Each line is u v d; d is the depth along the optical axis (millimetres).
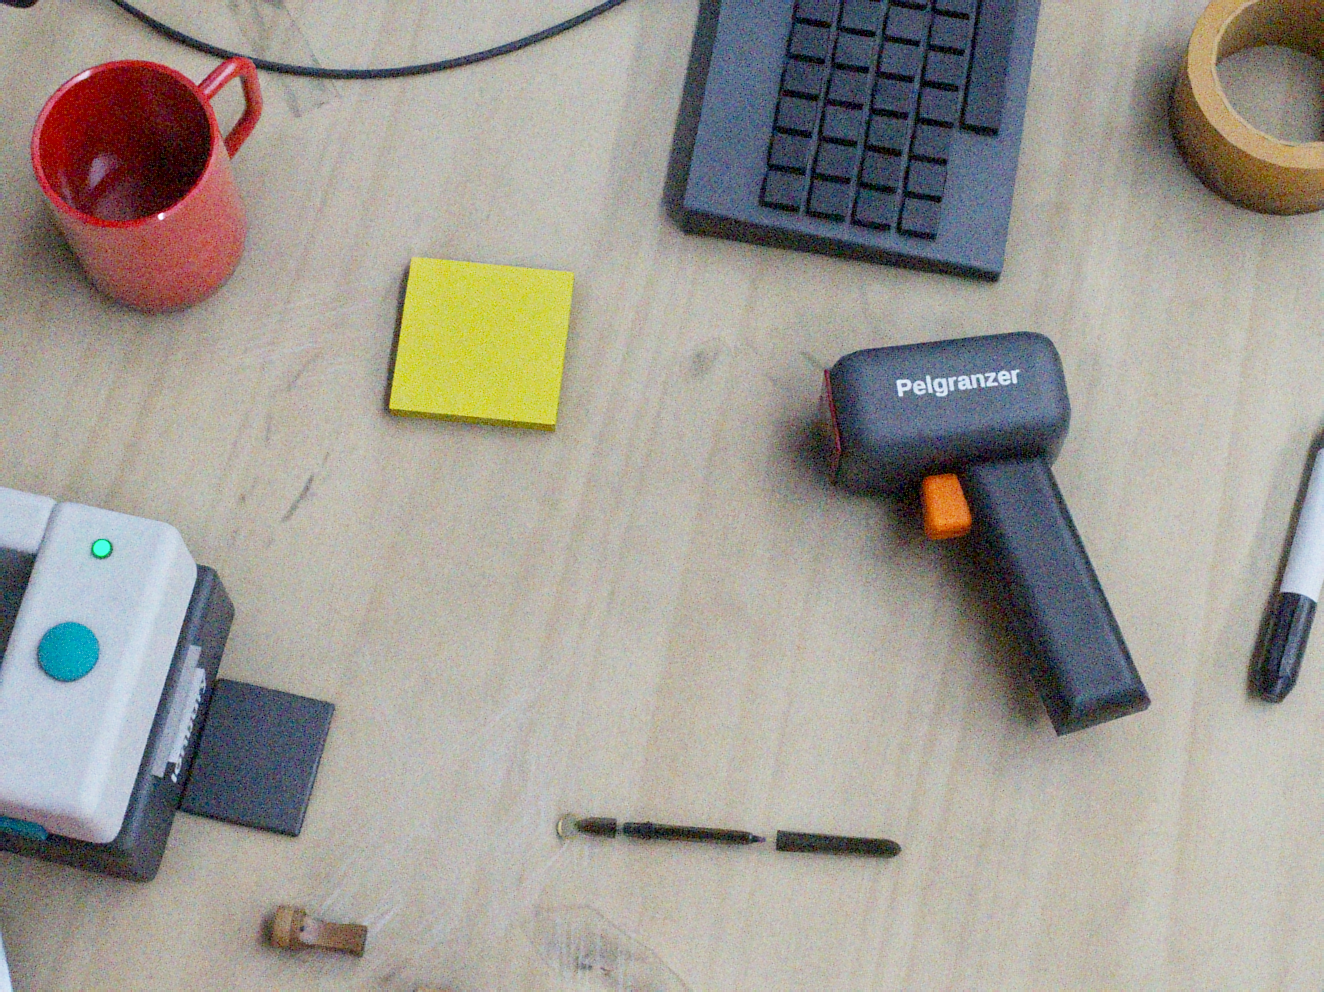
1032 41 1260
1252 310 1226
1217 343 1221
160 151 1235
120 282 1188
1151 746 1155
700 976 1120
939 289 1229
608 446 1202
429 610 1175
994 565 1140
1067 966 1122
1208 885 1135
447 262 1223
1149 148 1255
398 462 1199
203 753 1147
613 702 1161
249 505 1191
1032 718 1159
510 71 1267
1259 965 1123
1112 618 1126
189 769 1150
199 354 1216
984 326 1223
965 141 1239
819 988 1119
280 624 1172
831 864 1137
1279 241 1238
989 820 1144
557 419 1206
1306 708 1161
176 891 1131
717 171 1222
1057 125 1258
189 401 1208
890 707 1161
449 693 1162
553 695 1162
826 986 1119
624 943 1125
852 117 1231
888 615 1175
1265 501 1194
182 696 1102
